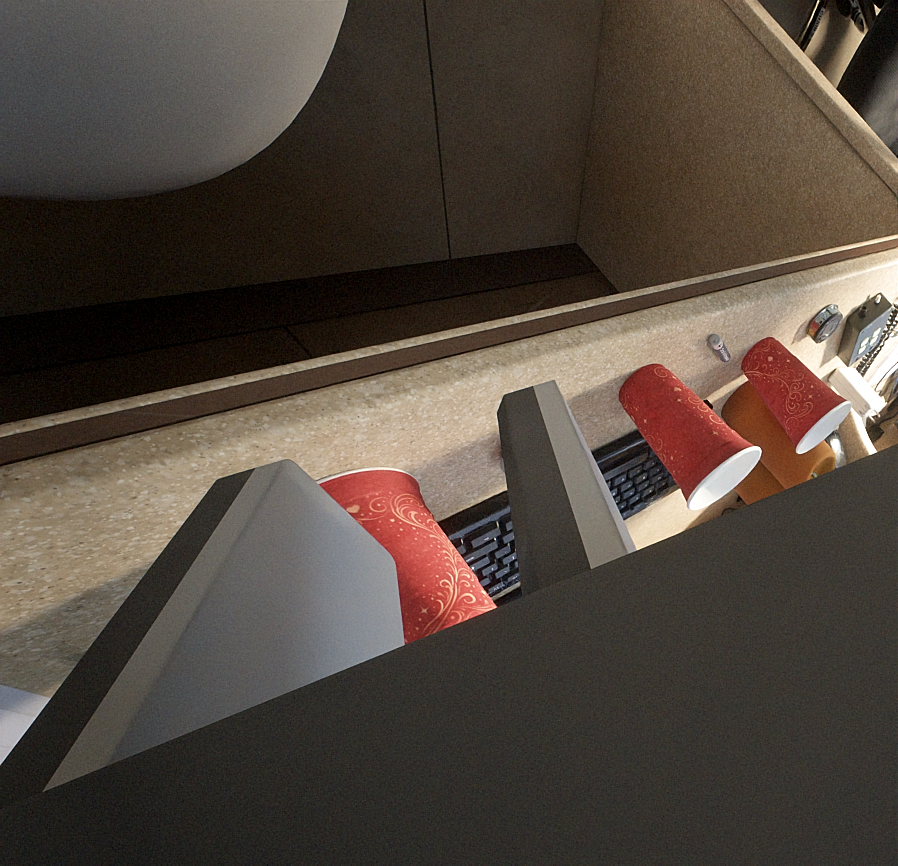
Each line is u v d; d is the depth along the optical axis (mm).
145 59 284
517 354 327
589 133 1074
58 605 239
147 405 230
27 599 227
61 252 701
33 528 206
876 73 820
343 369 275
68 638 256
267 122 341
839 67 1415
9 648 239
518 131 978
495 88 897
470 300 1070
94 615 256
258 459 250
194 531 53
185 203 746
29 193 299
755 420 597
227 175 753
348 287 955
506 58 874
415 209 962
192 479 235
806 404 524
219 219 785
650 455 526
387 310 977
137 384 752
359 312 948
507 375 322
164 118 307
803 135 825
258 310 867
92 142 296
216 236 798
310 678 52
